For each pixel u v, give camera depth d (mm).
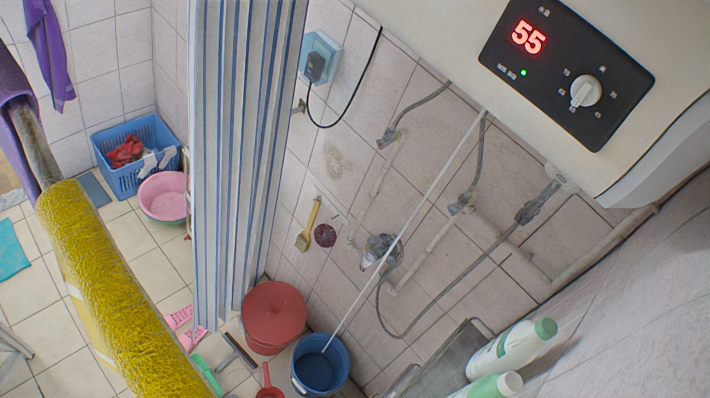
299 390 2023
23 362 1780
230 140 1172
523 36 476
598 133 460
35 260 2094
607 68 422
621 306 585
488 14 500
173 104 2386
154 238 2399
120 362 208
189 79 960
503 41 497
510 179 1047
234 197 1340
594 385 450
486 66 528
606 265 864
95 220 251
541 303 1134
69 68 1967
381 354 1879
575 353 604
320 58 1284
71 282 317
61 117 2131
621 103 426
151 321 224
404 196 1343
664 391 329
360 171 1448
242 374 2079
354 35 1212
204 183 1260
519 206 1060
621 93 421
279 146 1386
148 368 206
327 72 1317
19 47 1691
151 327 221
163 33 2108
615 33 408
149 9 2089
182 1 1838
